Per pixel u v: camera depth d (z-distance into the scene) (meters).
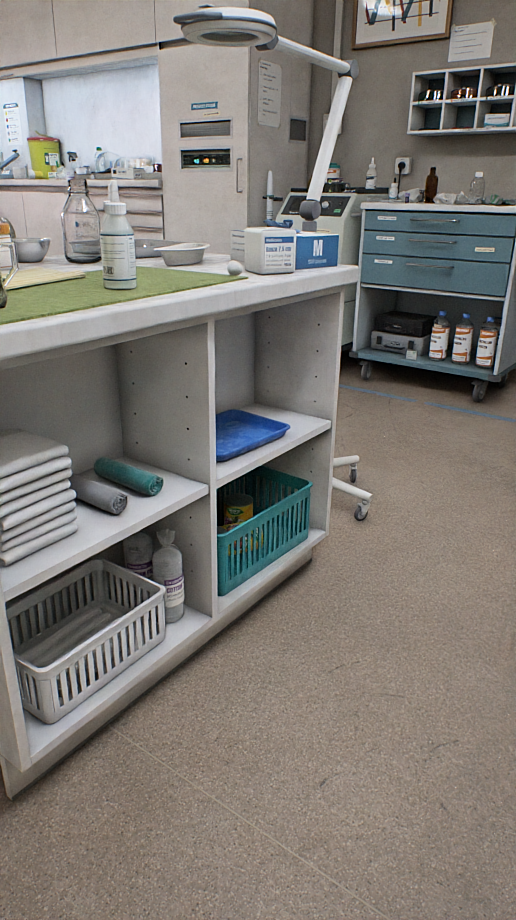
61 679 1.073
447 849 1.012
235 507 1.610
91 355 1.237
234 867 0.982
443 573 1.741
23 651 1.241
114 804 1.080
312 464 1.667
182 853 1.002
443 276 3.026
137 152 4.569
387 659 1.420
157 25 3.468
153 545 1.406
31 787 1.109
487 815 1.068
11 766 1.064
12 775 1.071
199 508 1.278
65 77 4.761
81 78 4.671
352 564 1.778
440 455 2.514
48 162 4.926
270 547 1.531
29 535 0.988
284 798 1.094
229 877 0.968
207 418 1.189
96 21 3.705
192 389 1.189
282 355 1.618
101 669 1.151
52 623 1.287
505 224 2.796
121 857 0.995
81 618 1.289
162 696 1.310
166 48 3.539
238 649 1.446
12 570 0.958
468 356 3.186
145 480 1.174
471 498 2.166
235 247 1.518
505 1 3.002
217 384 1.575
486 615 1.571
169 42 3.513
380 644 1.467
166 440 1.275
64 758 1.162
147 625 1.231
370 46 3.402
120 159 4.684
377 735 1.222
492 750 1.192
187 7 3.326
